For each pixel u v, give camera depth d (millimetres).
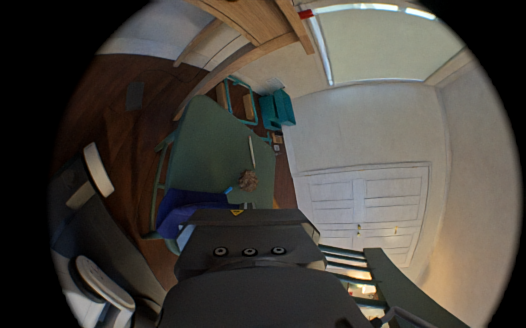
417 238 1414
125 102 219
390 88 975
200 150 262
